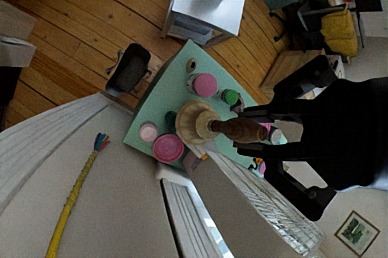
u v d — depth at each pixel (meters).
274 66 1.362
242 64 1.321
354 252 0.383
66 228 0.146
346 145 0.062
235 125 0.130
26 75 0.687
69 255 0.114
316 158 0.079
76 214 0.182
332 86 0.075
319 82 0.089
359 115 0.056
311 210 0.070
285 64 1.243
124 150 0.508
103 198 0.261
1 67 0.410
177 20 0.797
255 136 0.111
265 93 1.483
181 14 0.584
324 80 0.085
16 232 0.074
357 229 0.461
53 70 0.788
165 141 0.547
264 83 1.388
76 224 0.166
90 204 0.223
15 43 0.415
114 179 0.339
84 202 0.216
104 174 0.328
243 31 1.201
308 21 0.807
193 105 0.241
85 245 0.146
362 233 0.412
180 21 0.806
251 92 1.464
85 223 0.181
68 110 0.411
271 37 1.316
